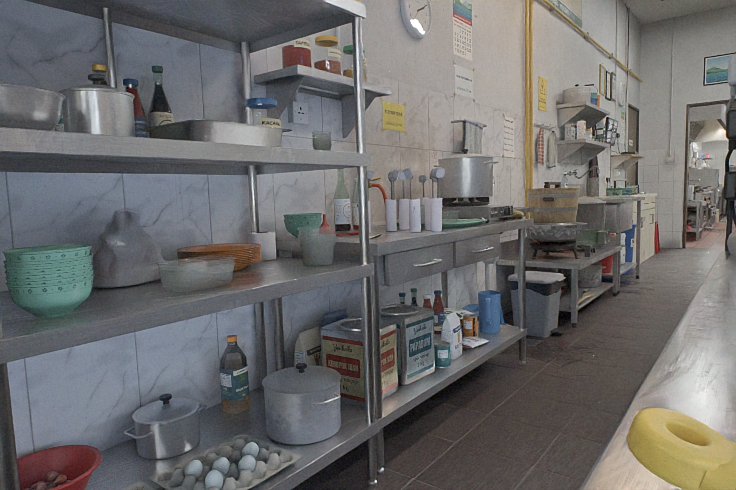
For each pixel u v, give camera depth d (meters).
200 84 1.746
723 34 7.097
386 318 2.026
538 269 4.491
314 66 2.046
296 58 1.874
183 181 1.707
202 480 1.276
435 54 2.971
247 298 1.210
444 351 2.178
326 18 1.621
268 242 1.745
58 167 1.390
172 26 1.641
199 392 1.786
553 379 2.552
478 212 2.471
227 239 1.857
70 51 1.417
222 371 1.735
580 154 5.394
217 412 1.760
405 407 1.833
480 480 1.681
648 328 3.409
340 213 2.170
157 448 1.442
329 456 1.466
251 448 1.394
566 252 3.990
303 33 1.689
